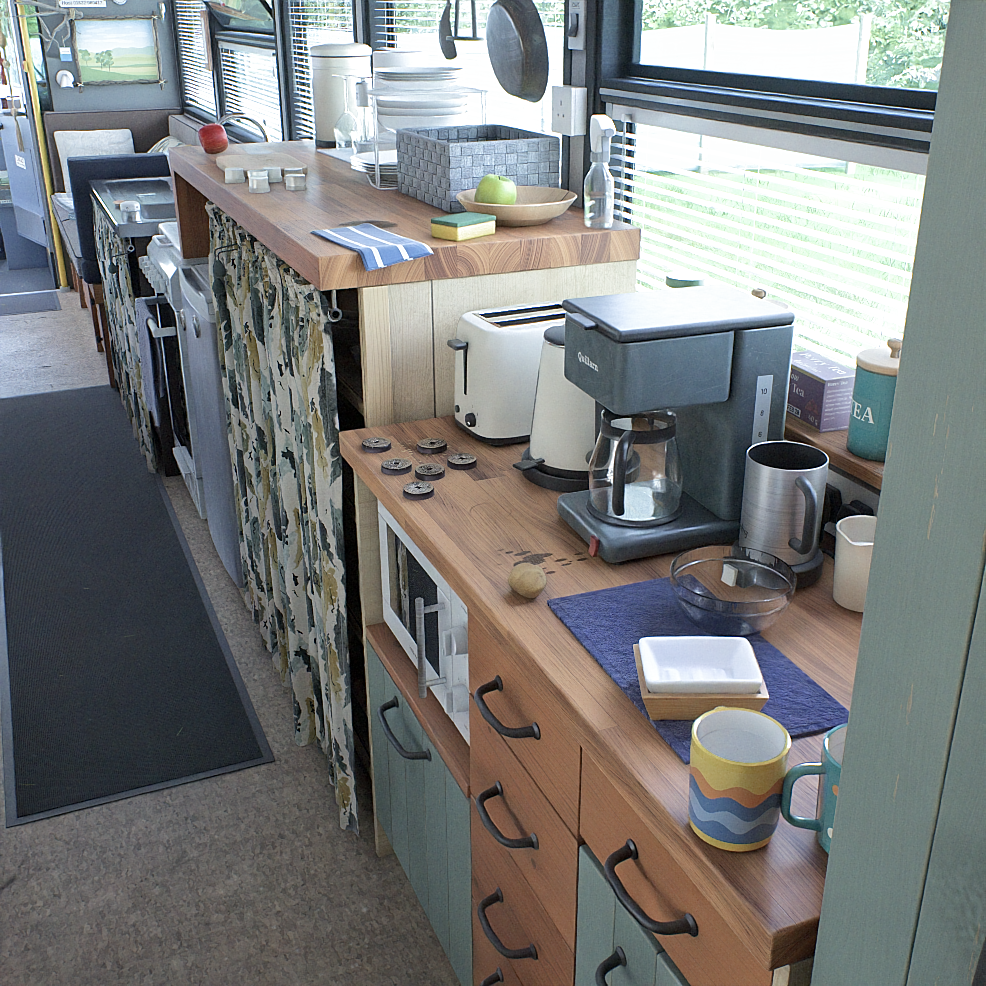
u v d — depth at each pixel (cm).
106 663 289.2
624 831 114.2
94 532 360.6
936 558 67.0
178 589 325.4
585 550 147.9
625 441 138.5
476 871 163.9
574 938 132.0
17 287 672.5
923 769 71.1
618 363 132.5
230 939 204.8
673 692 110.4
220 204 252.0
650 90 191.7
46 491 390.9
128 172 464.7
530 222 200.5
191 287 296.6
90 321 600.3
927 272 64.0
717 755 99.9
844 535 129.9
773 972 92.1
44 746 257.1
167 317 355.7
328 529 201.5
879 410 137.4
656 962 112.5
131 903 213.0
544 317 184.3
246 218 227.2
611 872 109.3
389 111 241.2
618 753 108.1
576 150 218.3
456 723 171.5
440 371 195.6
